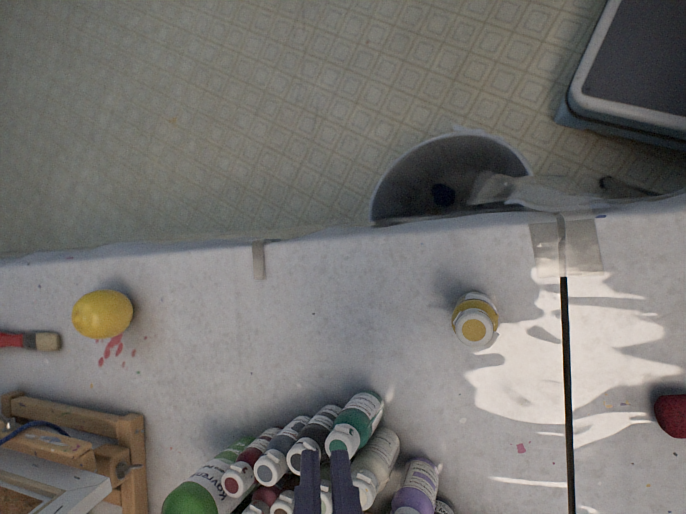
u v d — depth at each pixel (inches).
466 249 14.66
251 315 18.36
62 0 61.27
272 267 17.78
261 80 48.97
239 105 50.37
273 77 48.33
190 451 20.30
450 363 15.15
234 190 51.41
